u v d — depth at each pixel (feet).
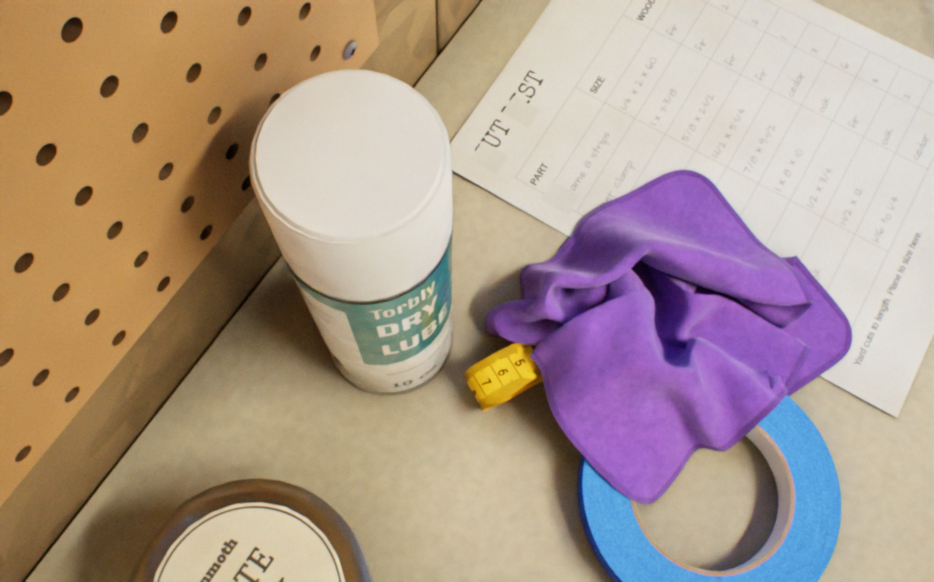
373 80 0.933
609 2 1.762
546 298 1.396
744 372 1.431
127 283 1.012
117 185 0.891
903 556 1.422
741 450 1.473
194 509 1.237
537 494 1.442
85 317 0.973
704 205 1.605
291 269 1.064
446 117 1.669
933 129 1.682
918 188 1.641
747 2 1.769
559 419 1.383
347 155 0.904
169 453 1.451
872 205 1.627
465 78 1.698
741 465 1.465
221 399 1.483
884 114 1.691
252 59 0.984
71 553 1.396
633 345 1.356
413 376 1.412
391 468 1.451
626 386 1.364
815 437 1.423
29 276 0.846
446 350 1.462
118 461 1.457
